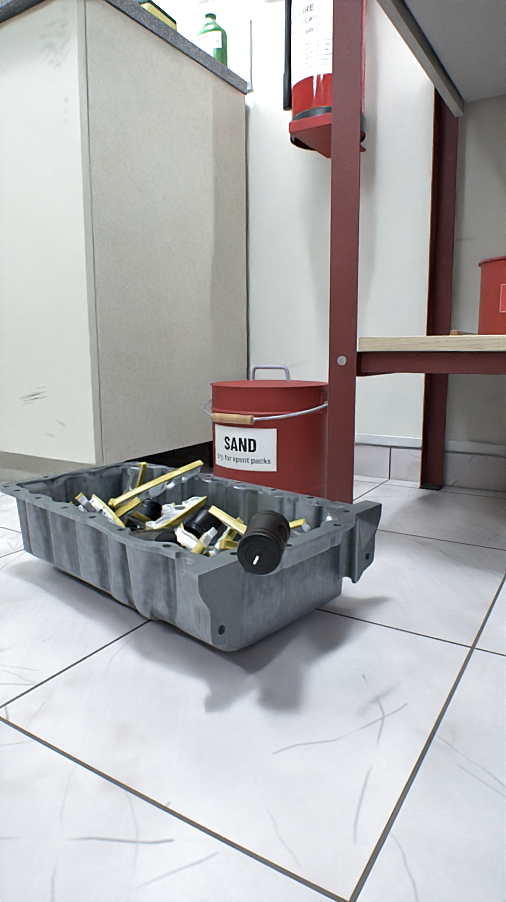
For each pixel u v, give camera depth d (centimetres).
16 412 110.7
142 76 102.0
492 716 44.1
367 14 115.1
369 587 68.8
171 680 49.5
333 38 67.7
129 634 57.6
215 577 44.4
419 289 118.0
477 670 50.6
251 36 129.2
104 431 101.9
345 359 72.9
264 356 139.9
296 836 33.2
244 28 129.1
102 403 100.9
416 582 70.1
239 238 132.8
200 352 123.8
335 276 72.1
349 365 72.8
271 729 42.9
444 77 91.2
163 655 53.6
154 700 46.6
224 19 132.3
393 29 112.9
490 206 108.6
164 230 110.8
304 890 29.7
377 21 114.3
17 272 104.8
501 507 103.0
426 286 117.1
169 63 107.7
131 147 101.4
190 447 154.7
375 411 126.9
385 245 120.4
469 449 116.2
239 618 47.0
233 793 36.6
